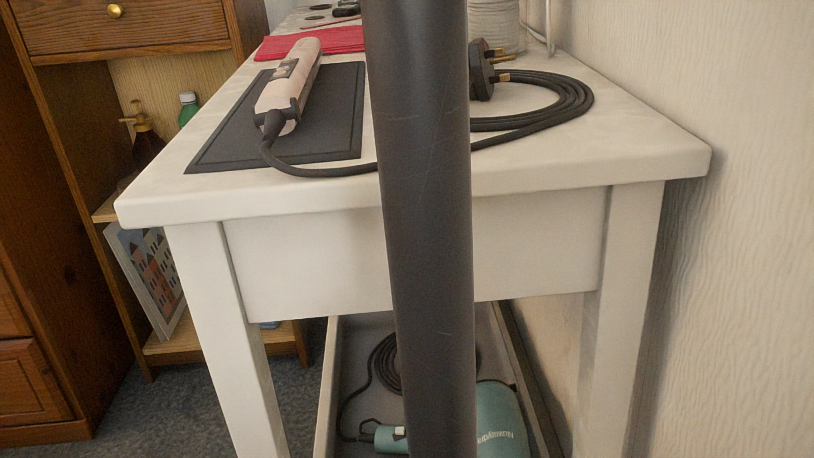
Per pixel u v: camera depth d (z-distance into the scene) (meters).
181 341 1.286
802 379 0.316
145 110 1.286
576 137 0.397
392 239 0.135
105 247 1.156
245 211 0.367
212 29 0.961
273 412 0.503
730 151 0.363
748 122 0.342
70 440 1.173
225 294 0.420
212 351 0.445
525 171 0.365
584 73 0.547
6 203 0.990
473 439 0.168
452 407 0.156
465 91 0.119
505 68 0.590
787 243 0.318
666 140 0.379
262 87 0.583
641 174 0.370
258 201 0.365
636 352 0.469
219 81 1.264
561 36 0.684
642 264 0.427
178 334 1.310
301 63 0.522
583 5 0.601
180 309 1.378
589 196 0.407
